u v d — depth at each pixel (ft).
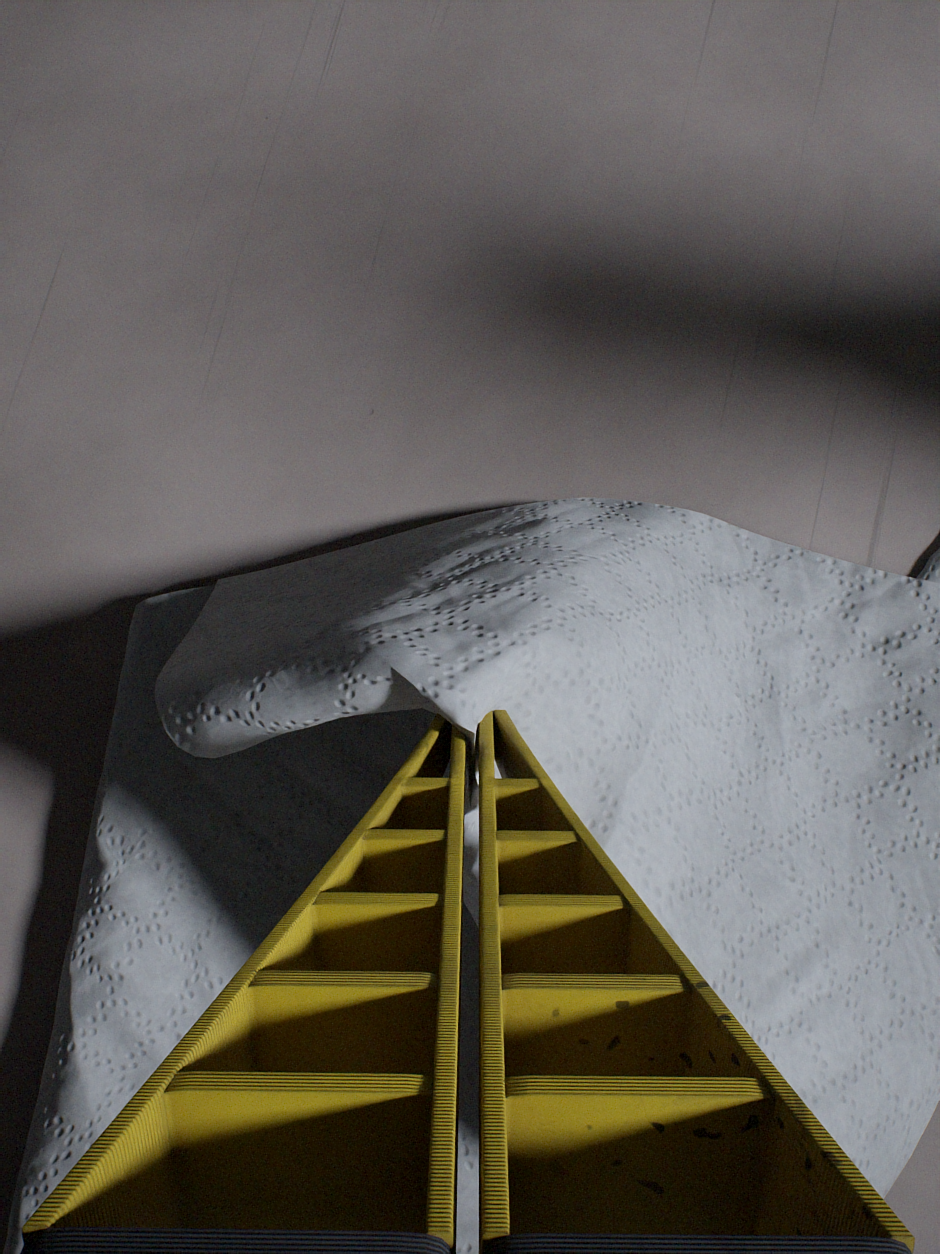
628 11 0.902
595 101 0.887
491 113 0.890
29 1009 0.770
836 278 0.847
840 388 0.829
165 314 0.869
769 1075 0.297
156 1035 0.731
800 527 0.810
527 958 0.385
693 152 0.874
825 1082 0.615
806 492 0.815
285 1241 0.246
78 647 0.820
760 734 0.723
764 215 0.860
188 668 0.603
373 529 0.826
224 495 0.837
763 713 0.733
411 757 0.486
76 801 0.797
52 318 0.874
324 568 0.745
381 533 0.825
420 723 0.792
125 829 0.751
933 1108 0.675
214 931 0.752
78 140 0.904
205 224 0.883
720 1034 0.318
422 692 0.512
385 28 0.910
